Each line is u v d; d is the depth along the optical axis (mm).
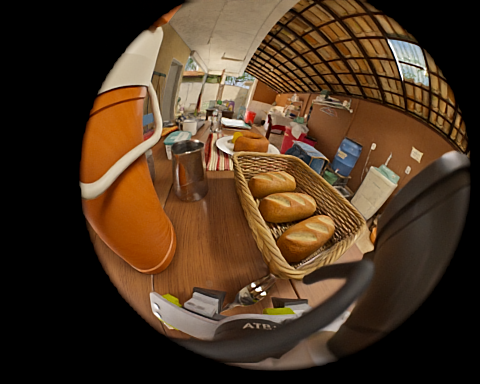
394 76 682
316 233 166
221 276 114
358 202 1555
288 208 210
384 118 1422
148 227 63
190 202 202
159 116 71
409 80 439
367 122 1793
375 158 1713
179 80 1877
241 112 6979
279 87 4962
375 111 1571
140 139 53
